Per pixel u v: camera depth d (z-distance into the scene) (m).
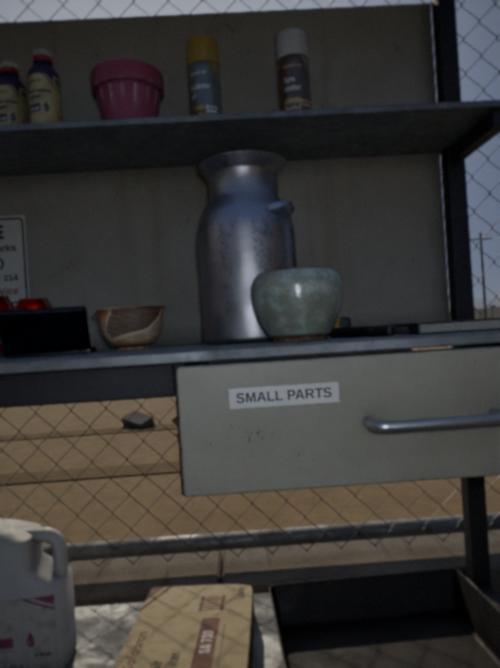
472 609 0.945
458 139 1.078
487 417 0.522
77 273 1.136
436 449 0.559
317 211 1.150
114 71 0.937
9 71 1.009
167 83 1.141
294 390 0.555
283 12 1.148
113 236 1.138
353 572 1.196
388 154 1.146
